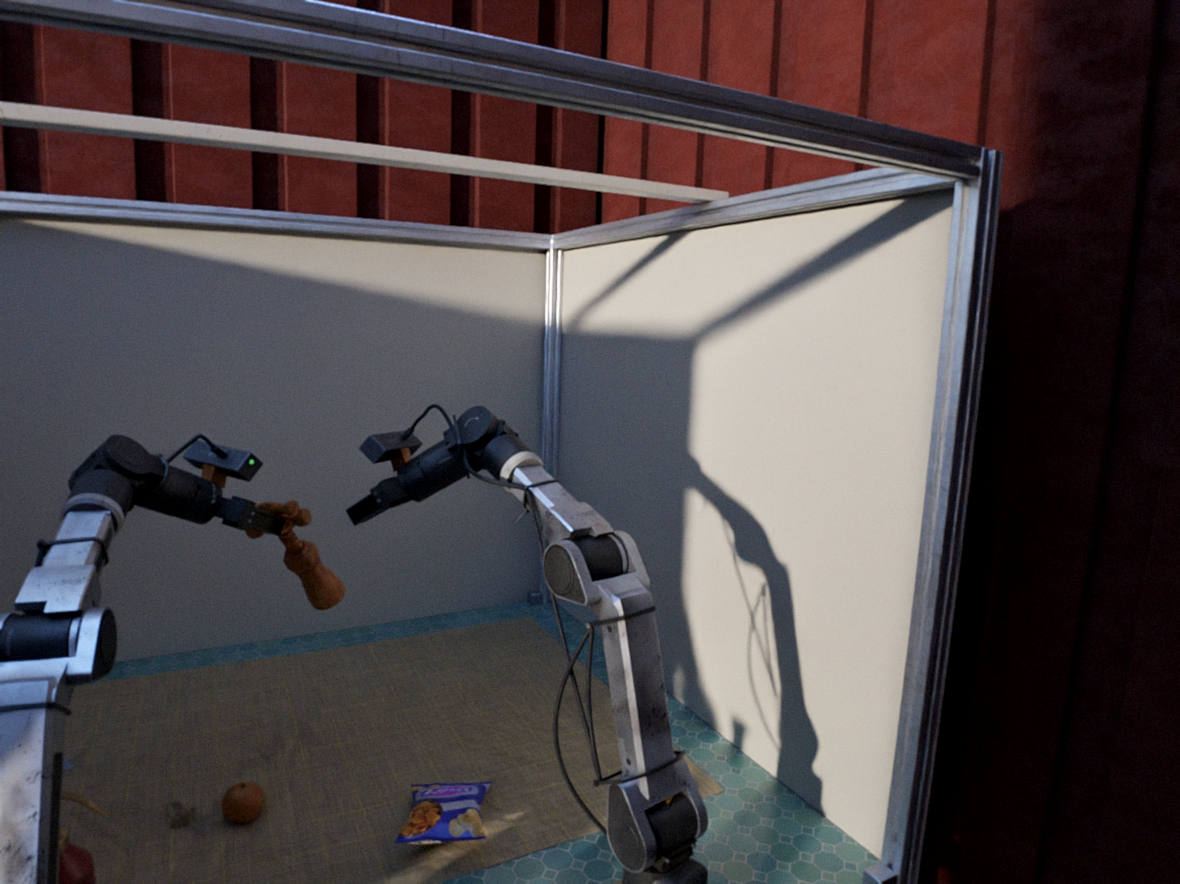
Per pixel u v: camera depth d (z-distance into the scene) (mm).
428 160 917
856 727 953
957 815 1007
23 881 538
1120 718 819
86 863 766
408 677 1372
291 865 882
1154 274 784
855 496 939
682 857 777
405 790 1038
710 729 1228
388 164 921
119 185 1318
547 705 1289
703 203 1140
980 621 967
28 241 1219
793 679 1055
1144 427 802
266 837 929
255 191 1444
